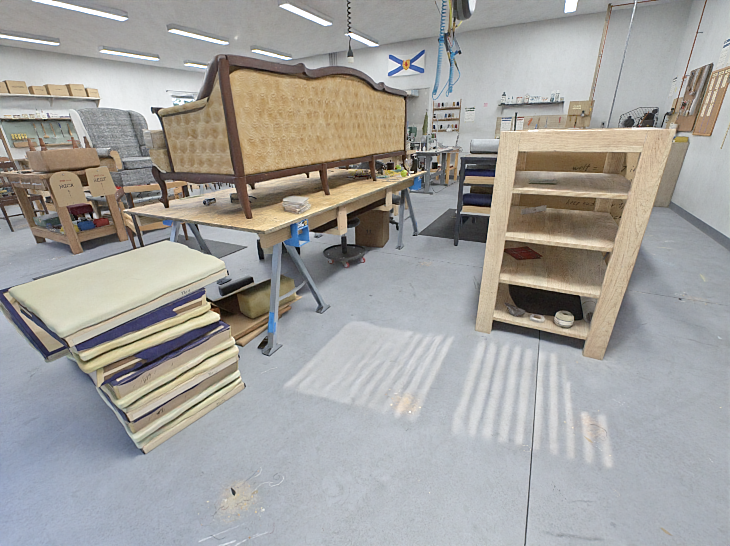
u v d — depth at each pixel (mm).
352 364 1730
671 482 1098
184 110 1665
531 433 1303
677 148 4443
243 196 1693
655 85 5629
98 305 1116
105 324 1103
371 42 6956
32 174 3230
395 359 1757
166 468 1209
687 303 2195
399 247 3409
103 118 4095
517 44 6348
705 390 1473
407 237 3740
